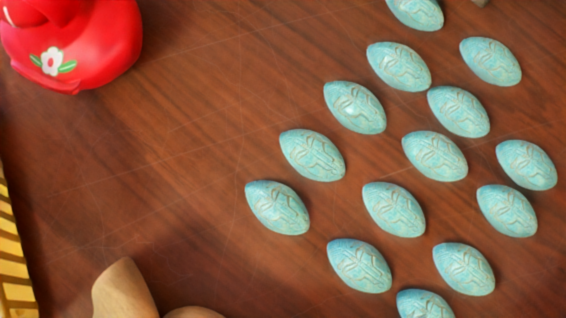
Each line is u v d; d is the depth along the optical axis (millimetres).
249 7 363
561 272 330
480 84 350
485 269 323
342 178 344
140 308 286
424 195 341
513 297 329
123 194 347
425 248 336
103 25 322
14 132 356
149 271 339
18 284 305
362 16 359
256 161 347
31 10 289
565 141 342
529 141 343
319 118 350
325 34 358
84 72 325
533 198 338
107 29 321
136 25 327
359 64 354
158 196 346
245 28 361
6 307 263
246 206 343
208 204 344
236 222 342
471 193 340
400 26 357
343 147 347
